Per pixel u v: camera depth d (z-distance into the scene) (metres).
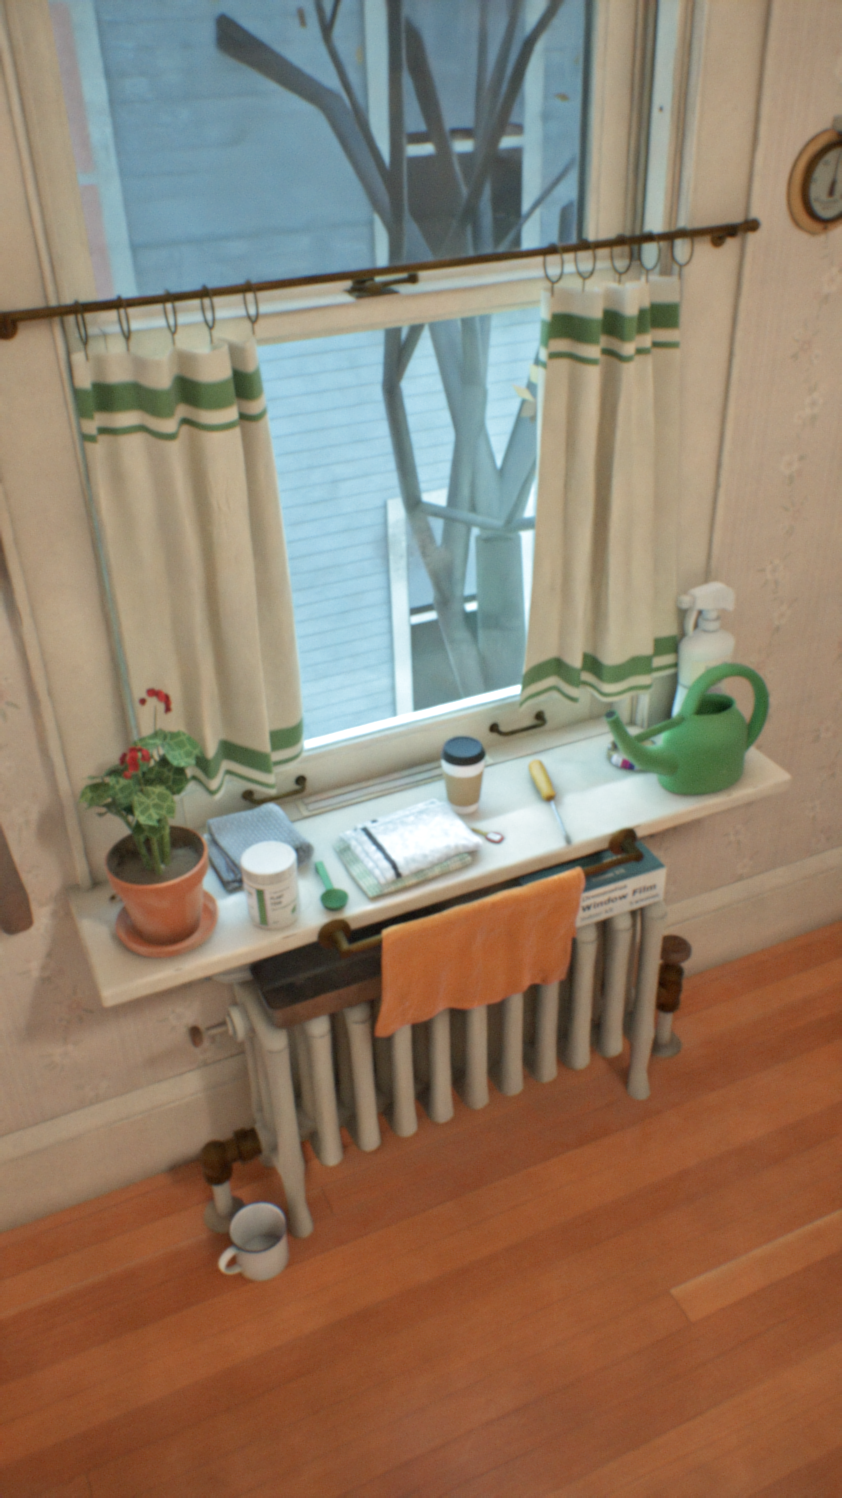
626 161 1.600
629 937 1.881
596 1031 2.046
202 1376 1.706
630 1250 1.854
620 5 1.496
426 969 1.627
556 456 1.649
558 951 1.728
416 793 1.830
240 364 1.364
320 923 1.584
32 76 1.273
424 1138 2.045
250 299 1.487
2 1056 1.768
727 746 1.767
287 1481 1.583
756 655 2.023
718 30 1.442
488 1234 1.885
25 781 1.565
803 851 2.346
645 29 1.511
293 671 1.617
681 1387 1.672
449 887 1.647
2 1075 1.786
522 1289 1.804
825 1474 1.570
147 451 1.380
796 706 2.129
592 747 1.924
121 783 1.410
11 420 1.321
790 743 2.172
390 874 1.630
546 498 1.670
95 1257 1.871
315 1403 1.668
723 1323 1.749
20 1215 1.913
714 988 2.326
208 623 1.539
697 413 1.704
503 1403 1.661
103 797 1.449
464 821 1.765
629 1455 1.597
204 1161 1.837
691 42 1.452
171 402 1.320
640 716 1.959
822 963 2.375
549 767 1.879
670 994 2.113
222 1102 1.980
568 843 1.708
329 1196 1.953
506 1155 2.010
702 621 1.829
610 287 1.536
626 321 1.525
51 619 1.452
